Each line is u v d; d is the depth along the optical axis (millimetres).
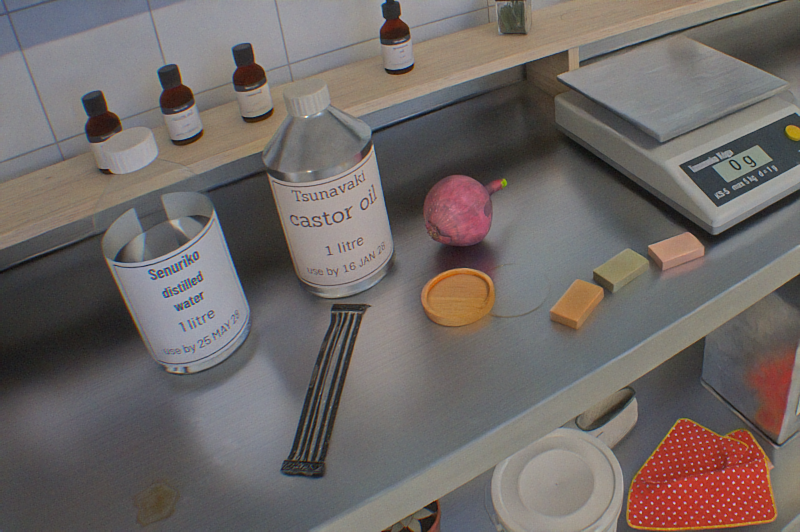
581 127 861
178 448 501
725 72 878
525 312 638
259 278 680
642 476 1298
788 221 747
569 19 985
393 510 492
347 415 537
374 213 647
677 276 676
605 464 1098
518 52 886
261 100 738
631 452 1347
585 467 1093
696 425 1396
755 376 1325
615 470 1084
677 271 682
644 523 1214
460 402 550
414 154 883
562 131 903
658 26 1195
